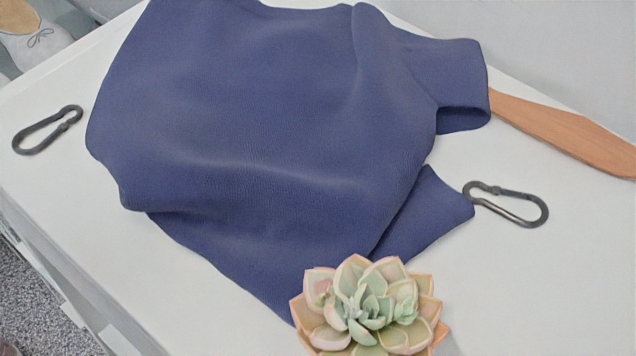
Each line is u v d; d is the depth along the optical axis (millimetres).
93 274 448
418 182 485
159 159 448
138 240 465
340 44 571
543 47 536
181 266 452
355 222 443
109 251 460
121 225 473
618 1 463
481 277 443
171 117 505
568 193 485
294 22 598
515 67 571
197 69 555
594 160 496
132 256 457
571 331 417
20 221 561
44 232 478
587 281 439
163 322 426
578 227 466
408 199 476
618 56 492
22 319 1230
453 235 464
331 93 530
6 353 1116
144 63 565
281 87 540
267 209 454
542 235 463
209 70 554
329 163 486
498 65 584
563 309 427
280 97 535
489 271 446
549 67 545
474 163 504
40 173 504
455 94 520
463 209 457
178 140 487
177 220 463
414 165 472
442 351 411
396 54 551
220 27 586
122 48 576
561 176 495
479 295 435
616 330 417
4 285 1276
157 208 442
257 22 606
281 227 457
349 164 476
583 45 508
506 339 415
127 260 455
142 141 463
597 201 480
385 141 473
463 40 571
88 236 468
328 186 453
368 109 490
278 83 543
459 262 450
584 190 486
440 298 434
